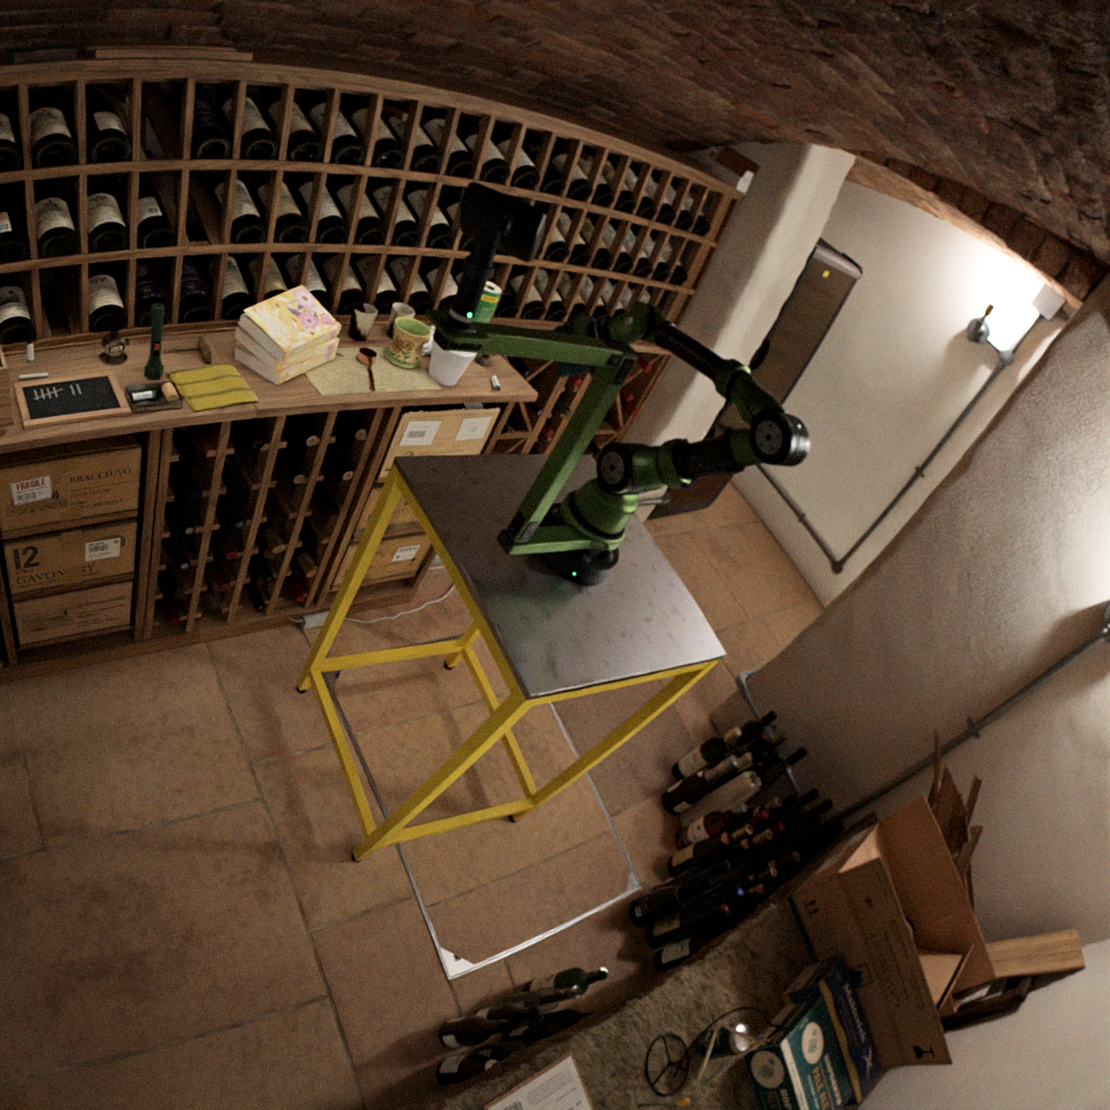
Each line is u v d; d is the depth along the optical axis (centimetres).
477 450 153.1
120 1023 146.3
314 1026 143.5
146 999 149.1
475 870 161.1
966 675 78.8
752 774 138.0
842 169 80.7
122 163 107.4
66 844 170.5
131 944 156.2
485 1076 101.1
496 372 139.0
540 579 103.0
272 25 98.9
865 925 79.5
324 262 144.9
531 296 146.8
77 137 102.8
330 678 194.2
